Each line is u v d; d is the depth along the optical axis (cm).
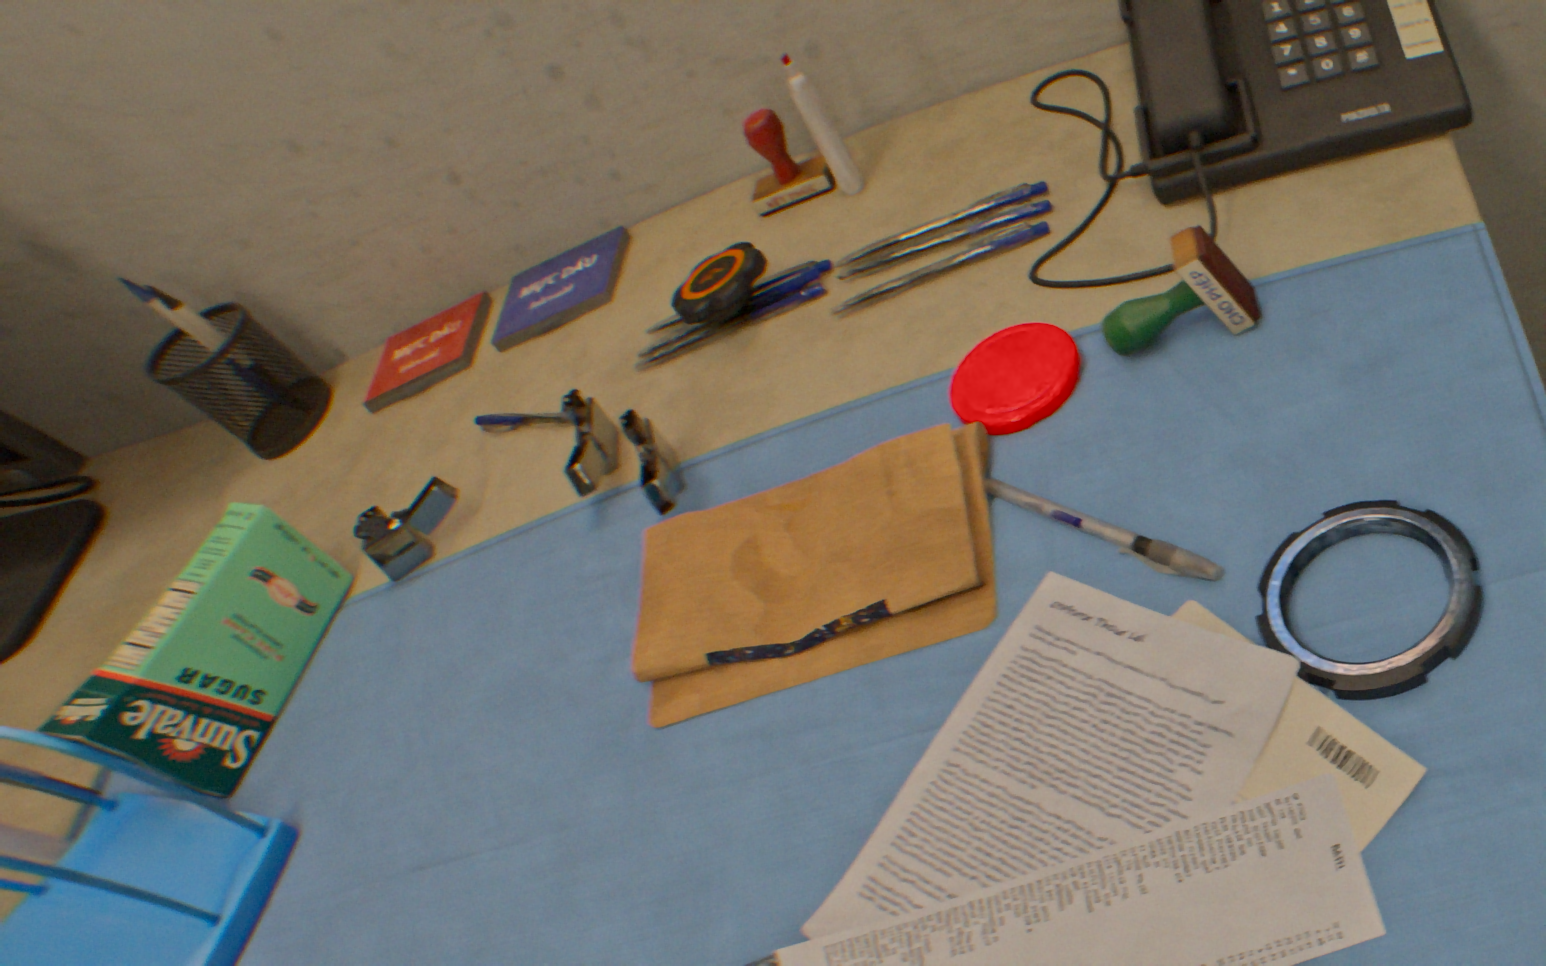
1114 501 68.3
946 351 76.0
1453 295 72.6
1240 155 77.7
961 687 63.8
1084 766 60.7
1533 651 61.0
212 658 65.2
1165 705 61.8
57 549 81.4
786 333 79.3
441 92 75.1
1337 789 58.6
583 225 88.6
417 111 75.6
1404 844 57.2
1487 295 72.3
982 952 56.6
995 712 62.8
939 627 65.6
